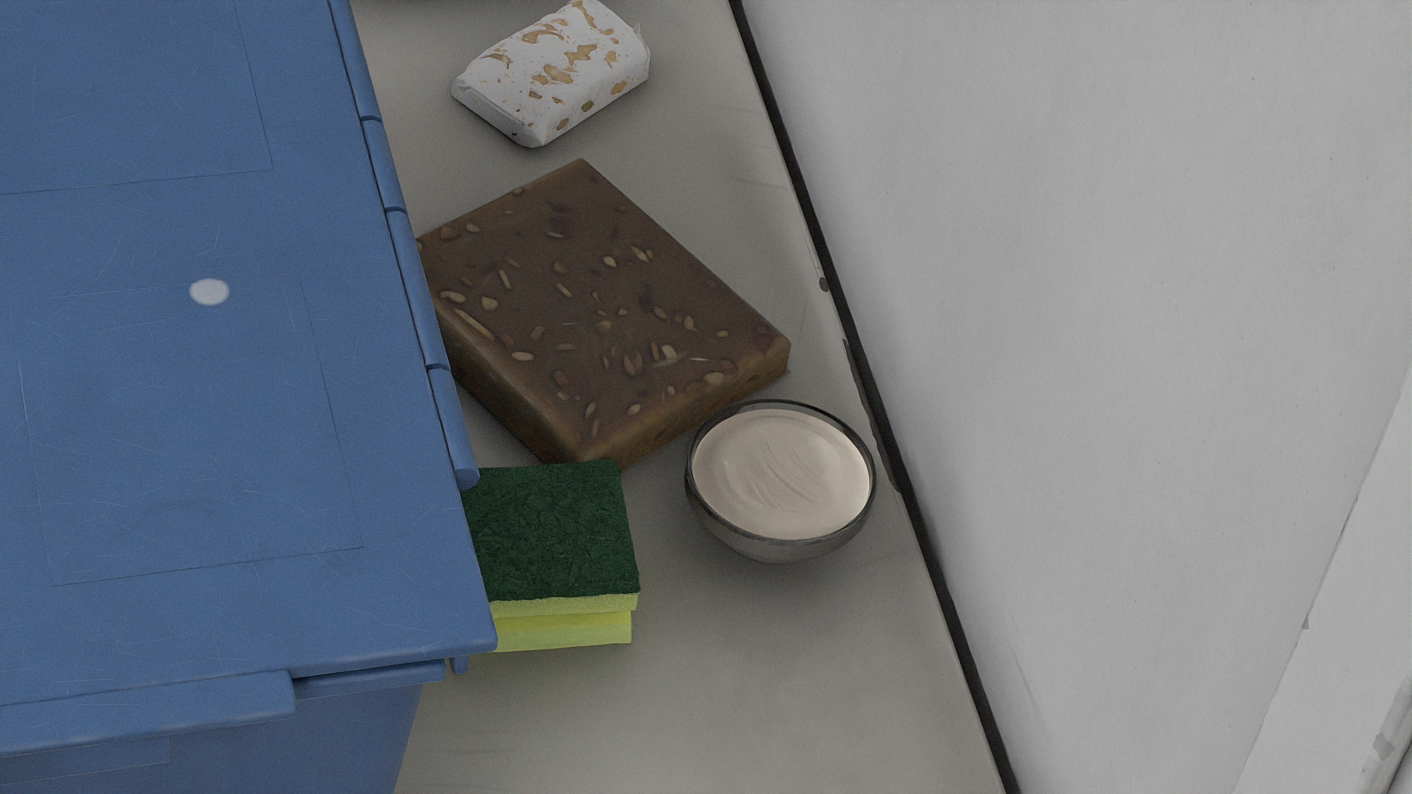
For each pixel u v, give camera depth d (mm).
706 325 1365
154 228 1045
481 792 1215
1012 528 1239
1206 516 1045
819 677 1272
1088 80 1112
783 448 1301
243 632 937
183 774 1007
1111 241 1105
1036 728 1234
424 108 1470
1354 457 930
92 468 972
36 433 979
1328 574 927
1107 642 1148
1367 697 909
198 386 1000
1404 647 883
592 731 1241
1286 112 954
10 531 953
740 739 1246
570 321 1358
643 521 1316
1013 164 1197
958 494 1302
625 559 1245
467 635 946
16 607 934
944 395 1307
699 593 1294
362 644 939
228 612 942
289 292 1032
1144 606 1108
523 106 1455
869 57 1365
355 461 987
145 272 1031
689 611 1287
